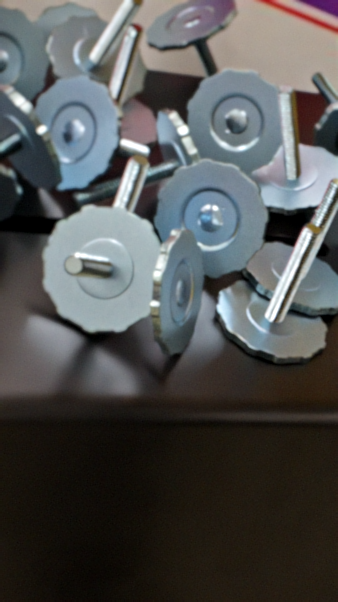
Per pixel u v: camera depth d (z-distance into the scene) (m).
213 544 0.446
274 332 0.453
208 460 0.429
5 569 0.417
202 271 0.442
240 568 0.455
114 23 0.497
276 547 0.458
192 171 0.458
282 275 0.449
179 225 0.462
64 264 0.386
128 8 0.488
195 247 0.433
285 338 0.454
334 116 0.522
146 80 0.544
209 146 0.513
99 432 0.408
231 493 0.439
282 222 0.508
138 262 0.422
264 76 0.608
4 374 0.400
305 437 0.441
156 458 0.421
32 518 0.412
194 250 0.432
